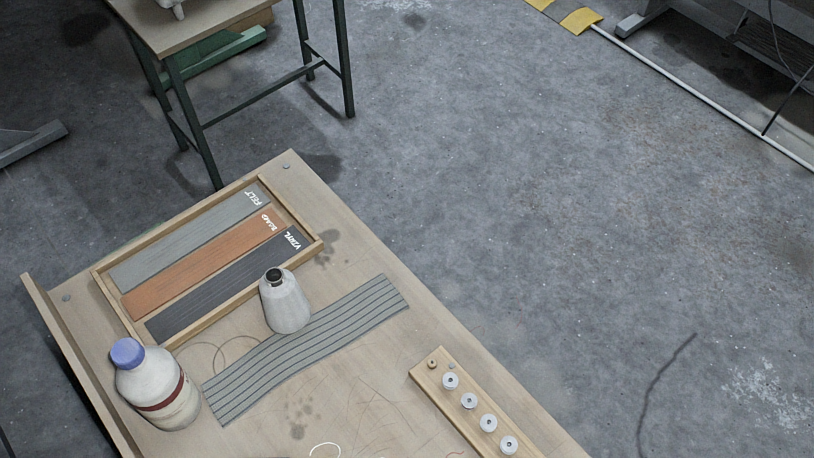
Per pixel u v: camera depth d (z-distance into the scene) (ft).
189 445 2.721
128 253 3.194
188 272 3.148
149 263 3.174
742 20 7.124
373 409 2.802
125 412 2.802
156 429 2.760
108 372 2.905
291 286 2.771
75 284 3.160
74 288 3.147
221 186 6.663
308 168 3.560
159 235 3.256
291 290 2.769
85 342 2.987
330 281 3.160
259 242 3.243
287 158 3.601
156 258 3.190
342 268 3.201
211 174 6.450
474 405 2.692
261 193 3.412
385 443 2.720
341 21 6.250
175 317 3.016
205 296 3.077
